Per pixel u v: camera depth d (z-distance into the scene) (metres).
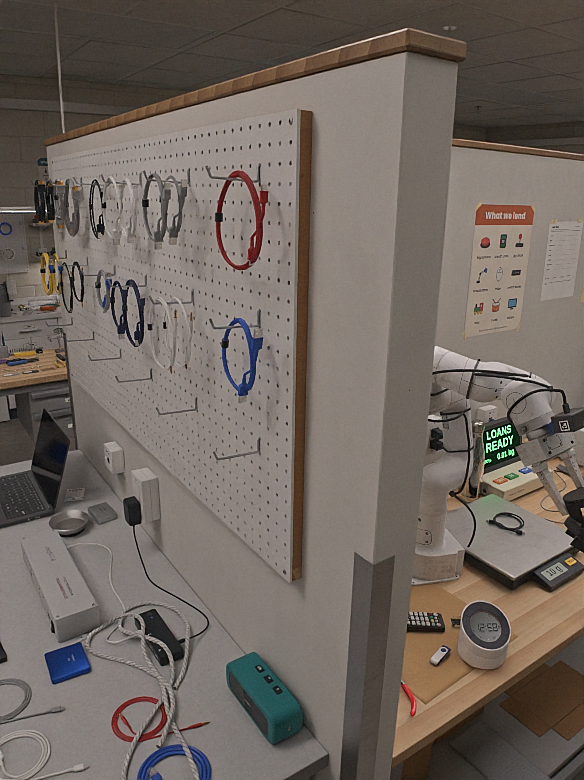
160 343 1.225
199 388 1.098
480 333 1.968
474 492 1.779
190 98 0.981
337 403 0.791
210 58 4.012
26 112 4.660
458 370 1.200
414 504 0.798
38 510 1.686
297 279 0.787
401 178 0.632
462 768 1.671
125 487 1.713
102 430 1.822
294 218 0.761
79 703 1.056
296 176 0.743
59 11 2.954
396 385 0.714
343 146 0.696
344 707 0.905
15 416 4.839
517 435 1.957
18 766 0.927
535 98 5.305
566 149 6.784
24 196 4.829
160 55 3.923
